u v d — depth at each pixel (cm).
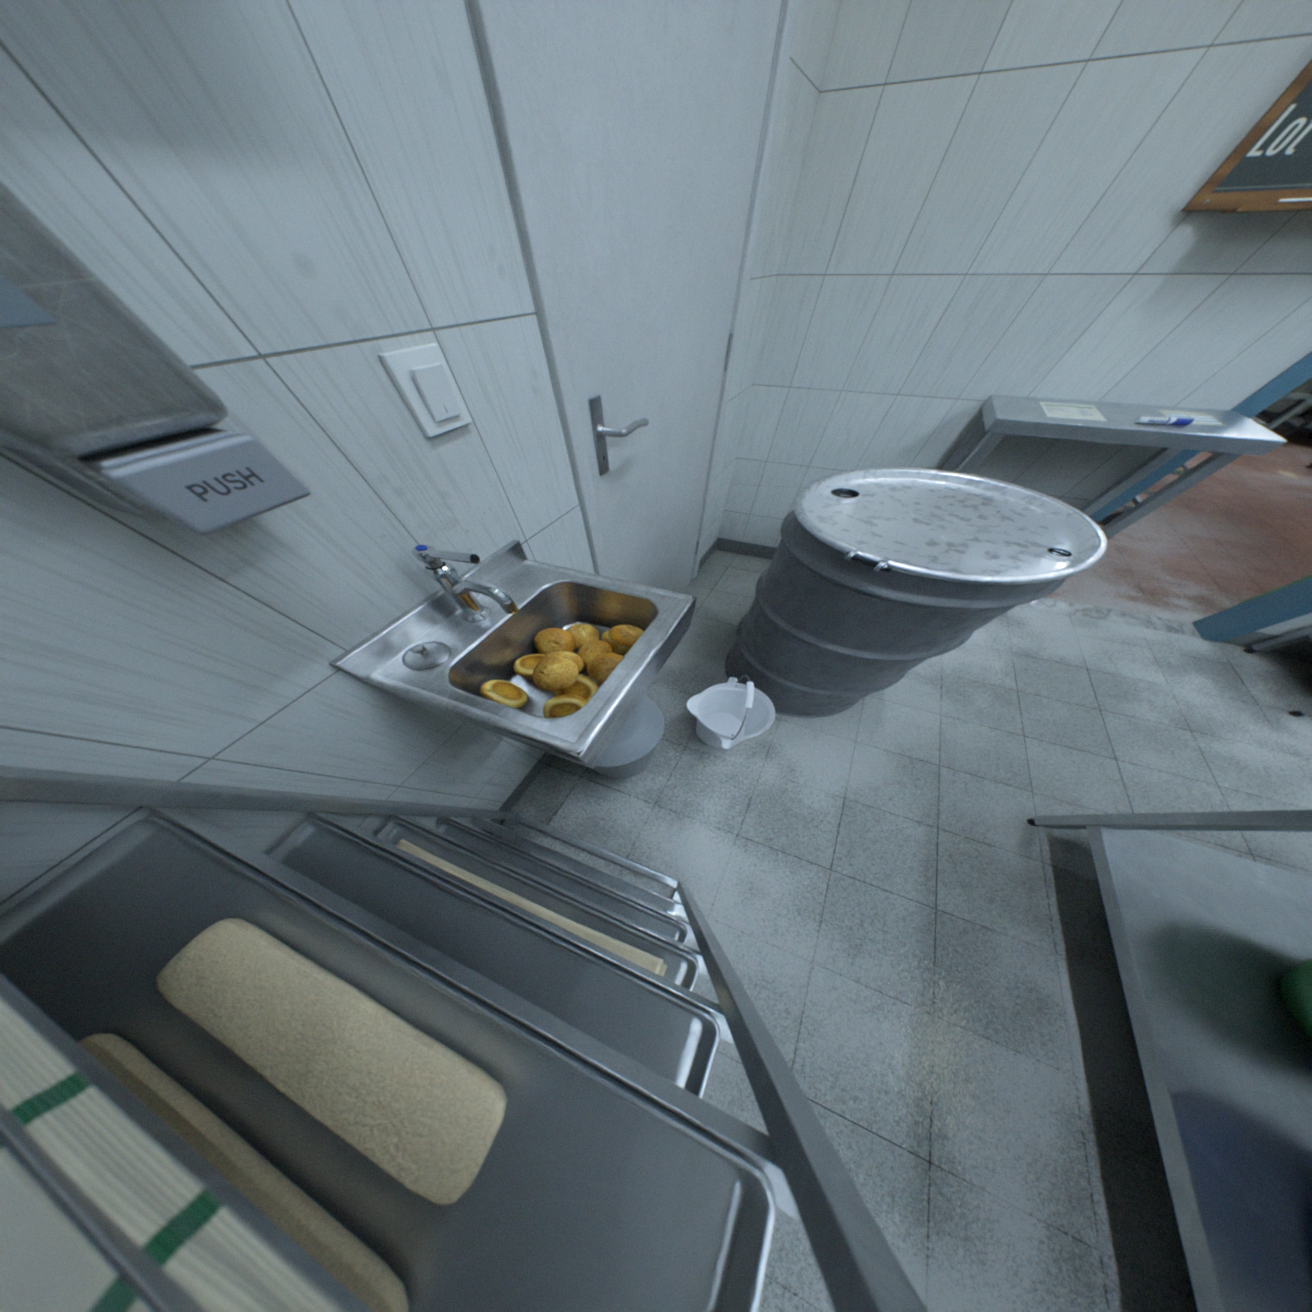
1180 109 68.5
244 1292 8.3
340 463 33.7
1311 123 65.3
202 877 28.4
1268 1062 64.1
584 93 37.7
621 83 40.6
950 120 76.8
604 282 51.3
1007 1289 60.0
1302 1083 62.5
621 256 51.8
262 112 22.1
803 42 66.0
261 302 25.4
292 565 34.0
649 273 58.4
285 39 21.7
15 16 15.9
